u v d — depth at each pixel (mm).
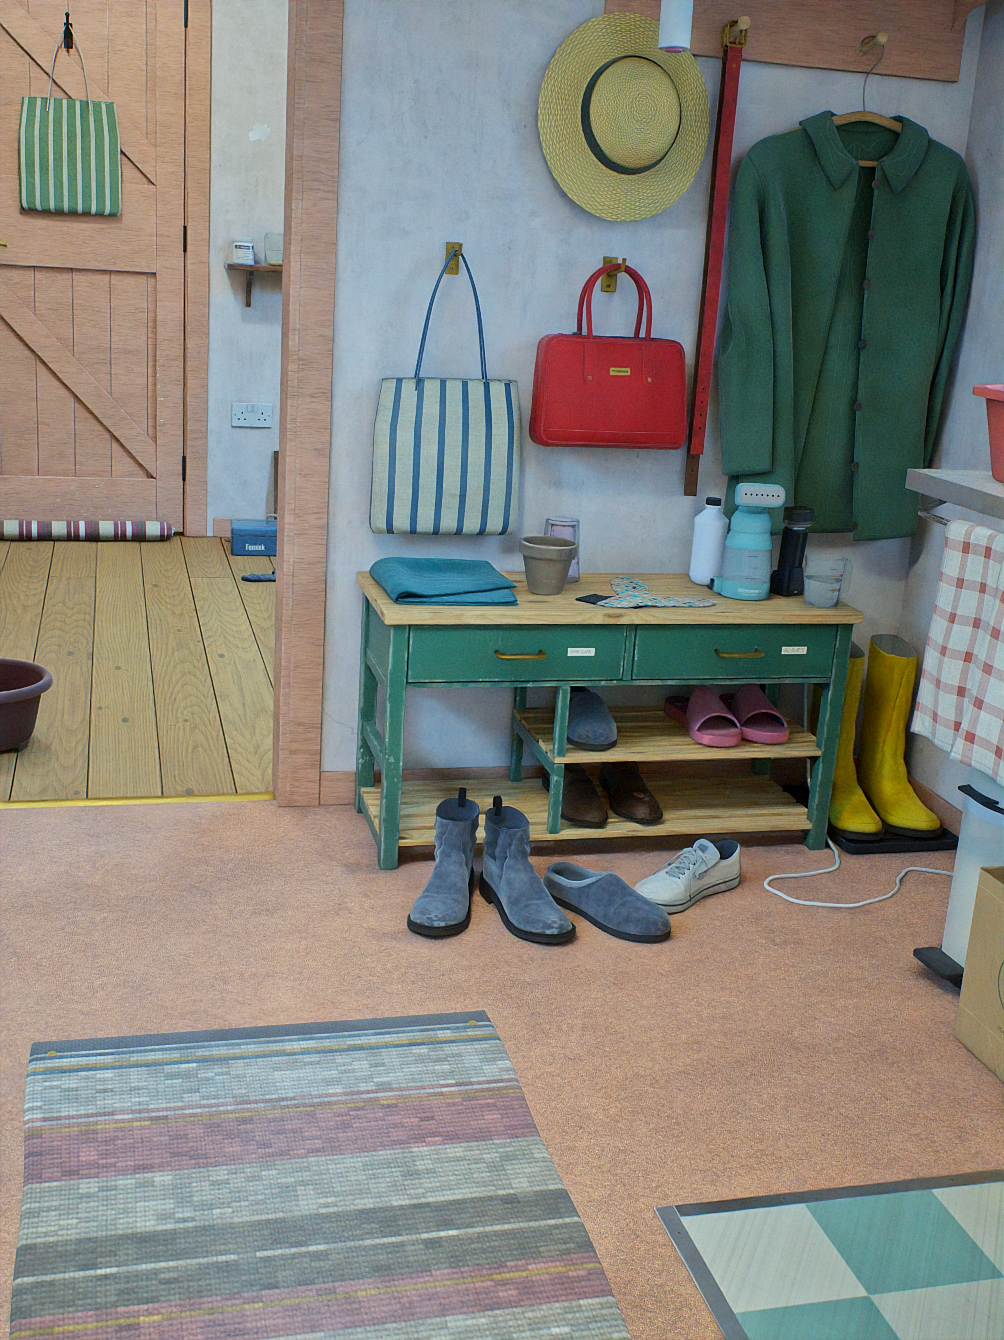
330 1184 1818
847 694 3074
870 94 2924
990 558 2061
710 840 2989
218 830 2880
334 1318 1593
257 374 5514
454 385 2820
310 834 2889
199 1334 1557
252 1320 1582
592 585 2916
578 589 2874
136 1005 2214
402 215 2764
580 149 2750
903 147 2870
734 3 2790
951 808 3059
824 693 2902
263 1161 1855
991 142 2917
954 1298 1691
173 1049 2094
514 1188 1834
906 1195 1874
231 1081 2024
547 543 2859
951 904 2458
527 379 2911
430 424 2816
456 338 2853
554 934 2472
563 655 2718
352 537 2911
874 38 2813
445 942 2478
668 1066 2142
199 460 5530
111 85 5141
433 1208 1786
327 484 2855
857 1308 1664
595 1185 1857
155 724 3473
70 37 5065
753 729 2938
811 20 2836
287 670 2940
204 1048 2102
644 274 2911
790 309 2904
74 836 2808
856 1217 1824
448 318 2839
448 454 2835
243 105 5244
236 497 5620
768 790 3138
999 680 2030
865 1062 2187
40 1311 1576
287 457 2823
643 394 2851
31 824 2850
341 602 2942
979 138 2957
